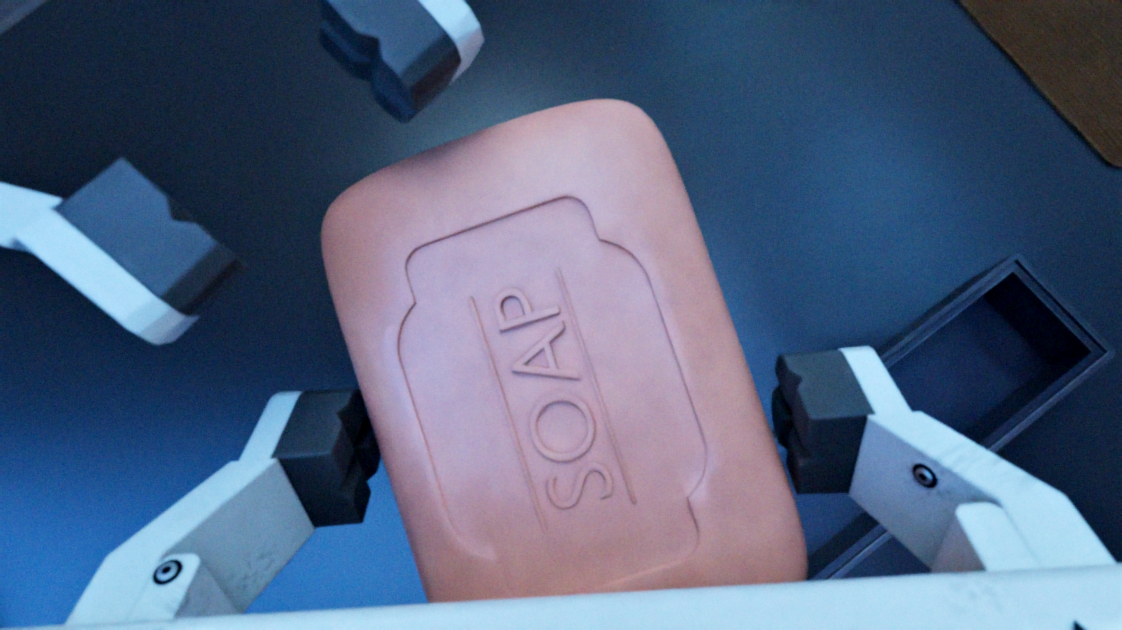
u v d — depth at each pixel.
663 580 0.098
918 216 0.383
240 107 0.422
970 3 0.415
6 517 0.362
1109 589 0.064
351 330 0.108
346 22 0.088
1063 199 0.381
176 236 0.081
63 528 0.359
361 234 0.106
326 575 0.347
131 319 0.079
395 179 0.107
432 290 0.104
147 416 0.373
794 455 0.107
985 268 0.373
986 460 0.087
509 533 0.101
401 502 0.107
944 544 0.084
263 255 0.395
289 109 0.420
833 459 0.102
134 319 0.079
